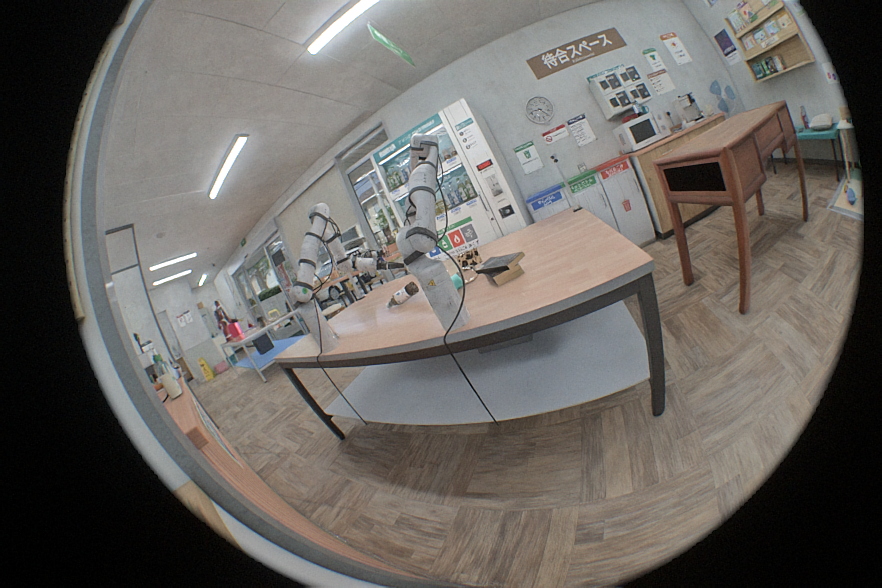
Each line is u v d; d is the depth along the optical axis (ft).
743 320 2.003
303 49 4.454
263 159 7.929
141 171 2.823
